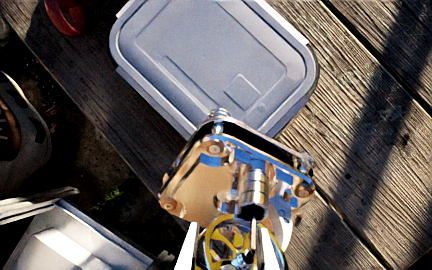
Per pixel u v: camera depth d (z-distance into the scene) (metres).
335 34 0.477
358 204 0.470
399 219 0.465
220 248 0.485
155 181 0.495
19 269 1.062
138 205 1.294
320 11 0.479
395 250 0.465
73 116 1.321
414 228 0.463
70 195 1.230
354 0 0.475
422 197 0.463
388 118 0.469
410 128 0.466
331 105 0.475
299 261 0.475
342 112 0.474
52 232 1.130
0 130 1.072
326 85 0.476
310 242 0.475
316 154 0.476
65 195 1.204
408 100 0.467
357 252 0.469
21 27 0.516
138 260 1.134
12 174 1.174
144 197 1.292
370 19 0.473
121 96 0.501
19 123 1.138
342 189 0.472
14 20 0.517
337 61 0.476
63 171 1.321
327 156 0.475
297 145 0.478
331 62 0.476
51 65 0.511
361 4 0.474
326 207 0.474
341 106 0.474
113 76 0.503
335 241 0.472
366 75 0.472
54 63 0.511
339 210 0.474
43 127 1.240
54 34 0.512
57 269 1.052
